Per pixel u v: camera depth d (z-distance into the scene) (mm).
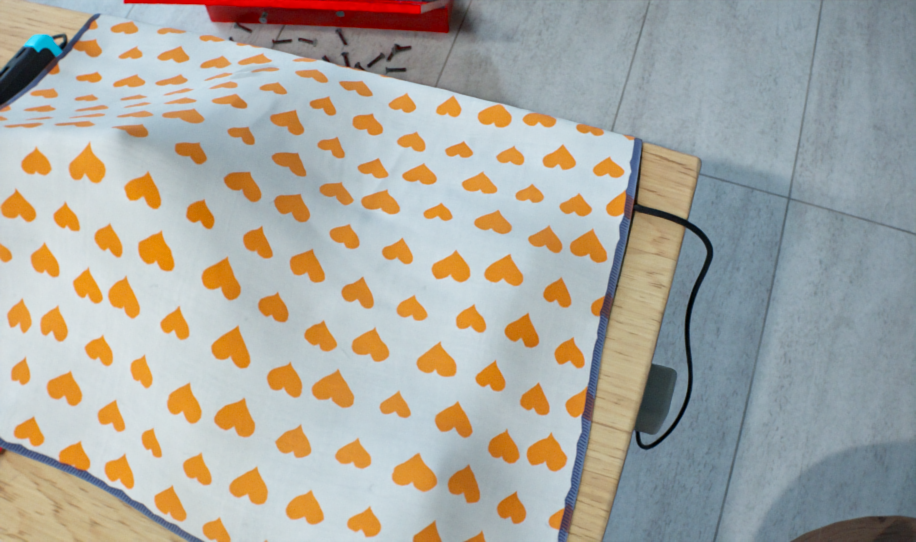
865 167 1558
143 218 431
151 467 446
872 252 1492
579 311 495
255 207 461
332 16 1697
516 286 485
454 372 465
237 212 453
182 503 439
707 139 1592
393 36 1710
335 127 526
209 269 440
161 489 444
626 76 1652
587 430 475
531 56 1678
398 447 435
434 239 497
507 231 503
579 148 541
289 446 433
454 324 475
